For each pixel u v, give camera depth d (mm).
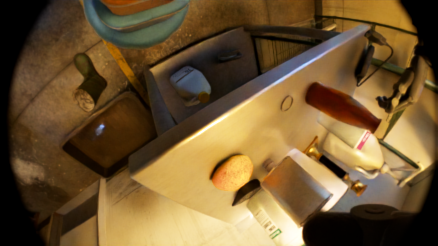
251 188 306
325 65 239
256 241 493
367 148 388
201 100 577
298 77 211
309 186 222
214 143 191
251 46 873
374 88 826
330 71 263
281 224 327
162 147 166
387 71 896
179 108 862
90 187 998
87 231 764
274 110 222
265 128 236
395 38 690
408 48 626
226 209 363
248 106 187
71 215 907
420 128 477
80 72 580
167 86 750
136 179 155
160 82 718
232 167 207
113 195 859
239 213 457
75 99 455
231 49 819
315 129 393
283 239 304
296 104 250
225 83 935
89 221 832
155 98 360
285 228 316
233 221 489
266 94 192
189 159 183
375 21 767
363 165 402
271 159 322
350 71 341
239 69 928
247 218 555
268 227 346
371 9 730
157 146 170
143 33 581
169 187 193
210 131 176
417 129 486
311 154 442
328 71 258
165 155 160
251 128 215
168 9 386
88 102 540
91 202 976
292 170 254
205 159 200
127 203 786
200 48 726
